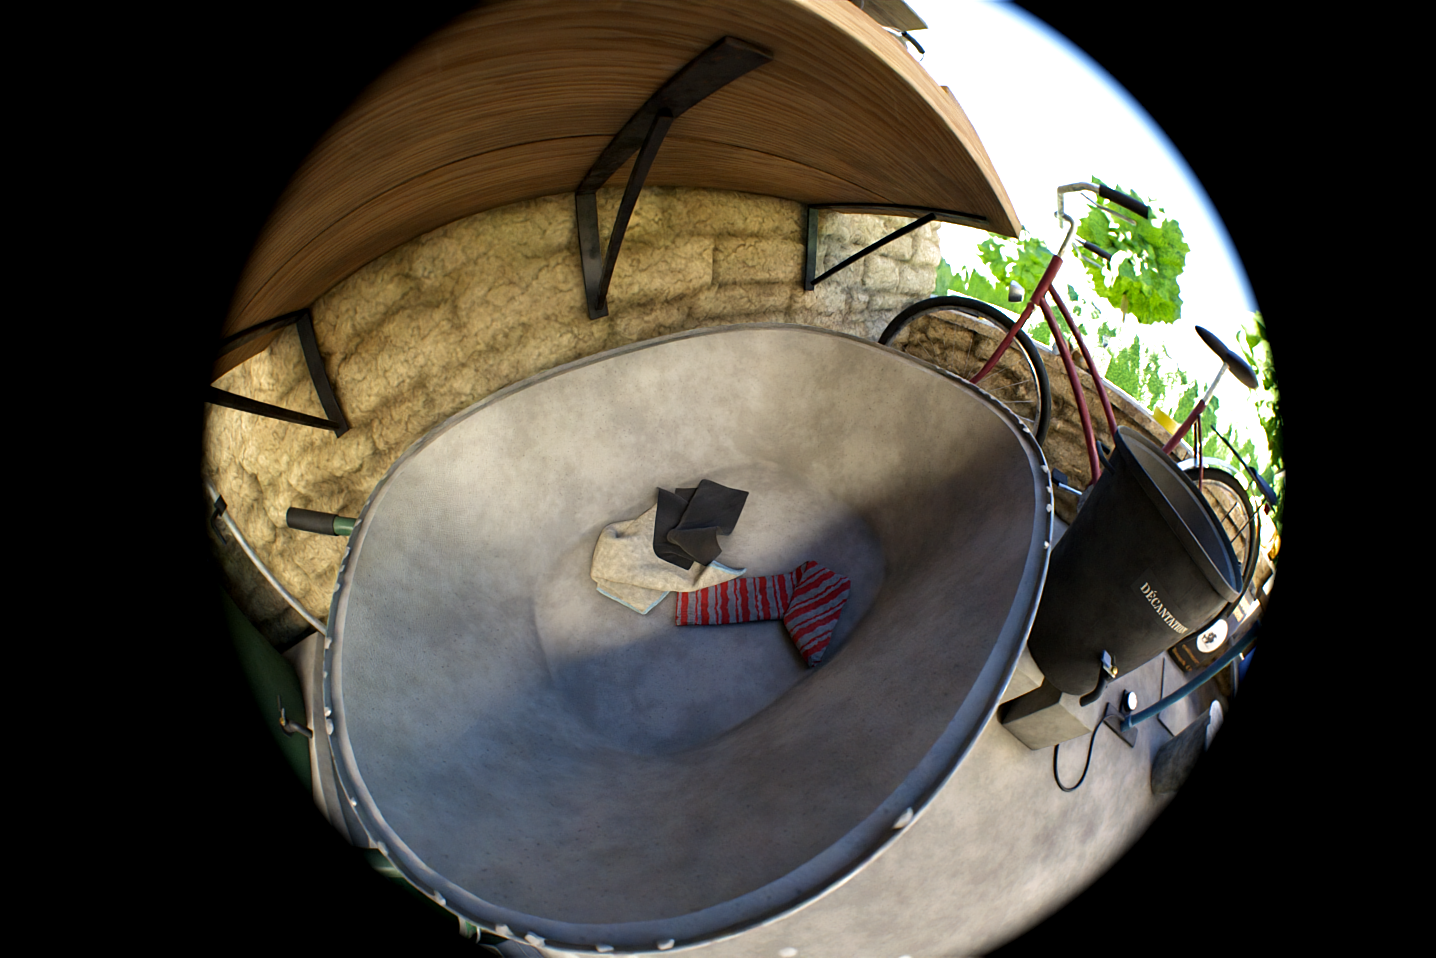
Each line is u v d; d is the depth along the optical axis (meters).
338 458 0.222
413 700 0.106
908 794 0.067
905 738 0.103
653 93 0.103
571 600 0.396
